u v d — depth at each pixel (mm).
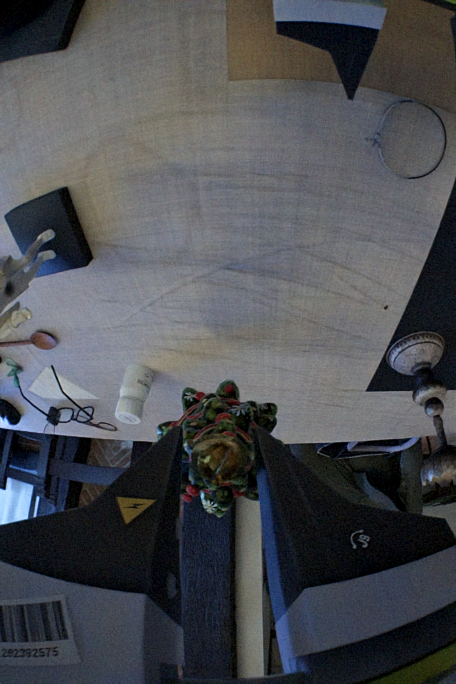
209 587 1120
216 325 315
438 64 75
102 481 685
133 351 348
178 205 189
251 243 227
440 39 55
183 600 1072
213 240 221
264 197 189
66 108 90
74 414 520
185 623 1002
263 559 1528
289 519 53
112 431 594
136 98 104
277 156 159
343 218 204
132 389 350
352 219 205
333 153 156
